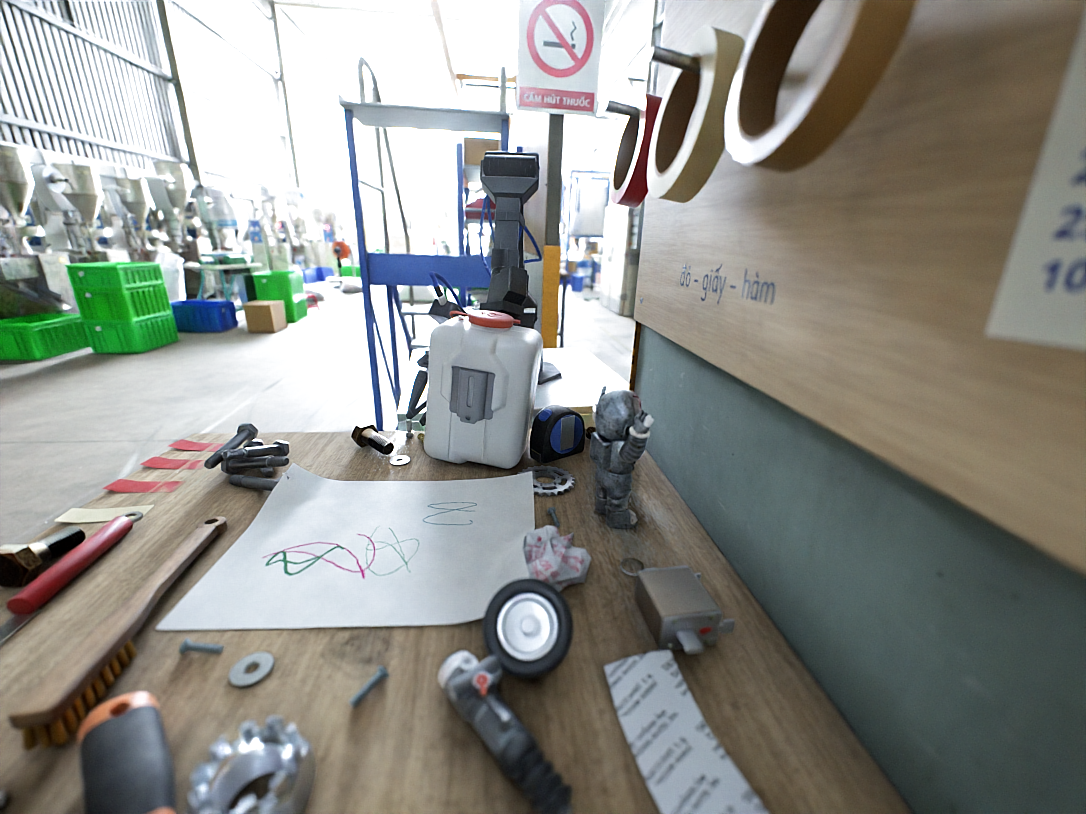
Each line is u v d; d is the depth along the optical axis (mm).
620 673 300
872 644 264
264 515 459
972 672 209
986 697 203
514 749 240
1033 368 169
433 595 368
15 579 357
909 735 241
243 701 281
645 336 649
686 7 465
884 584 255
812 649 314
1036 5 167
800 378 297
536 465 587
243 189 10234
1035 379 169
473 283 1970
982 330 187
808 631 317
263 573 385
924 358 212
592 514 486
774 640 338
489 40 15158
